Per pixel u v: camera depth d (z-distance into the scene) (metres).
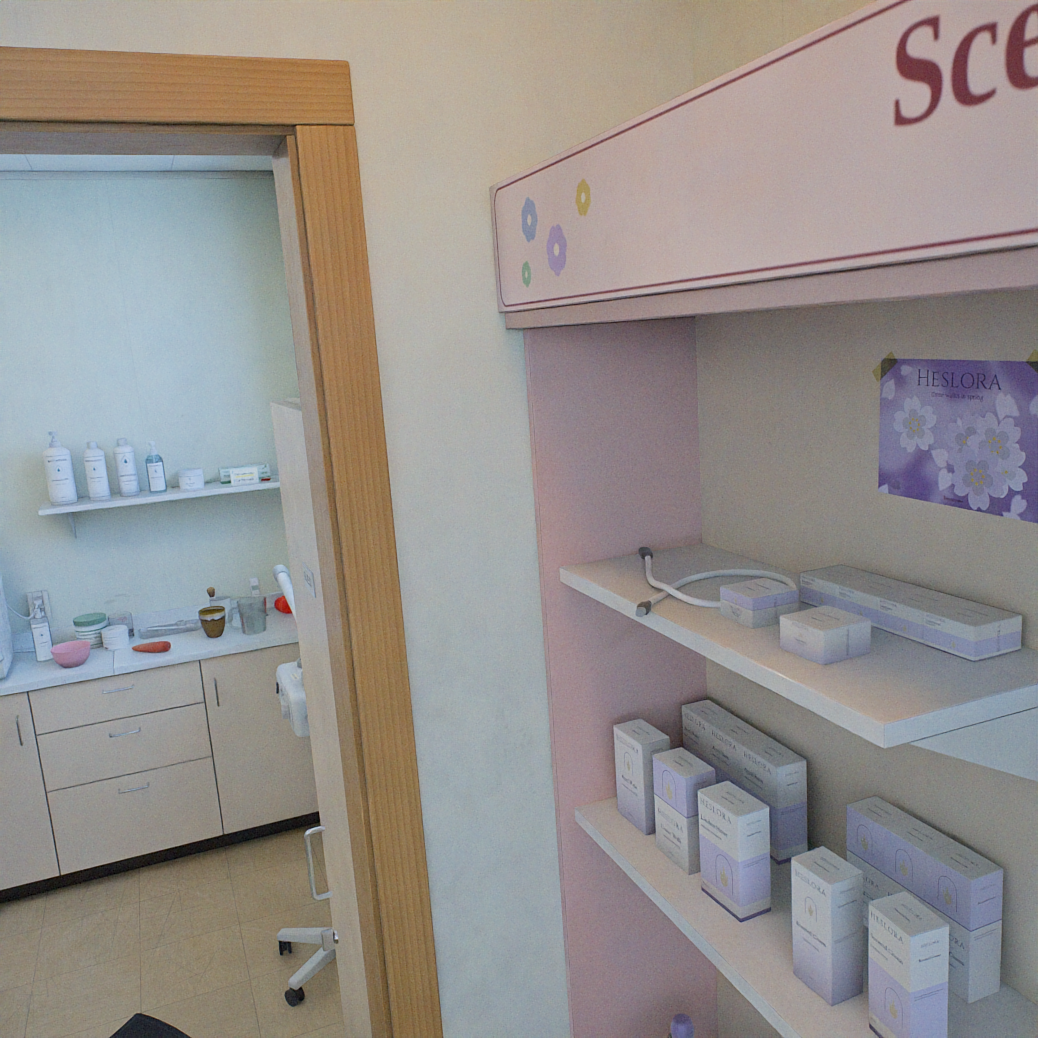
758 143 0.582
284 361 3.763
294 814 3.618
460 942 1.138
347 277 0.954
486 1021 1.170
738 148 0.600
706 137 0.630
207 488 3.567
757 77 0.574
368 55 0.938
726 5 1.001
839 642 0.731
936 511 0.804
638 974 1.224
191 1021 2.681
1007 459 0.731
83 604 3.630
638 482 1.108
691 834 0.982
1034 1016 0.767
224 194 3.585
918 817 0.875
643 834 1.075
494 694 1.102
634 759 1.069
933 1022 0.722
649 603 0.889
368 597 1.015
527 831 1.149
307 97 0.912
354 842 1.142
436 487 1.036
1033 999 0.782
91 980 2.890
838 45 0.509
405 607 1.044
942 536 0.802
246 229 3.633
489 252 1.016
